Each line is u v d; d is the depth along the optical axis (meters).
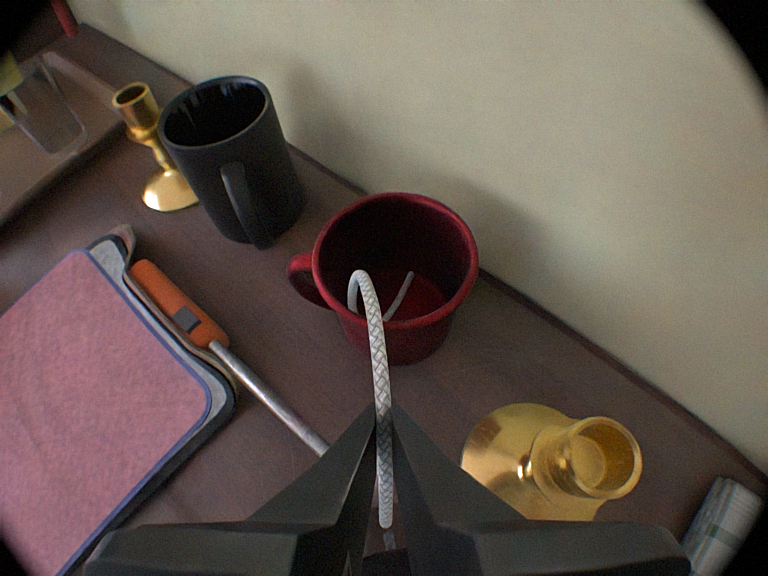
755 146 0.113
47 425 0.246
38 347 0.277
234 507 0.223
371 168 0.309
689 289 0.176
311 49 0.254
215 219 0.296
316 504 0.070
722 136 0.121
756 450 0.203
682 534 0.195
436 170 0.254
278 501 0.071
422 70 0.203
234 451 0.239
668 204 0.156
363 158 0.307
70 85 0.473
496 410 0.236
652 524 0.200
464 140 0.218
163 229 0.331
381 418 0.110
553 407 0.238
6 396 0.259
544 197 0.206
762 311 0.151
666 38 0.113
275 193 0.283
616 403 0.235
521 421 0.226
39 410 0.252
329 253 0.222
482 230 0.264
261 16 0.263
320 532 0.056
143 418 0.246
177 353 0.263
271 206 0.288
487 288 0.280
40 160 0.396
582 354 0.253
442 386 0.249
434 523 0.065
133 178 0.368
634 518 0.203
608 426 0.143
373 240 0.255
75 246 0.331
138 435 0.241
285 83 0.308
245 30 0.291
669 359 0.217
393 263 0.283
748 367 0.175
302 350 0.268
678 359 0.211
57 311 0.292
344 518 0.071
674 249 0.168
